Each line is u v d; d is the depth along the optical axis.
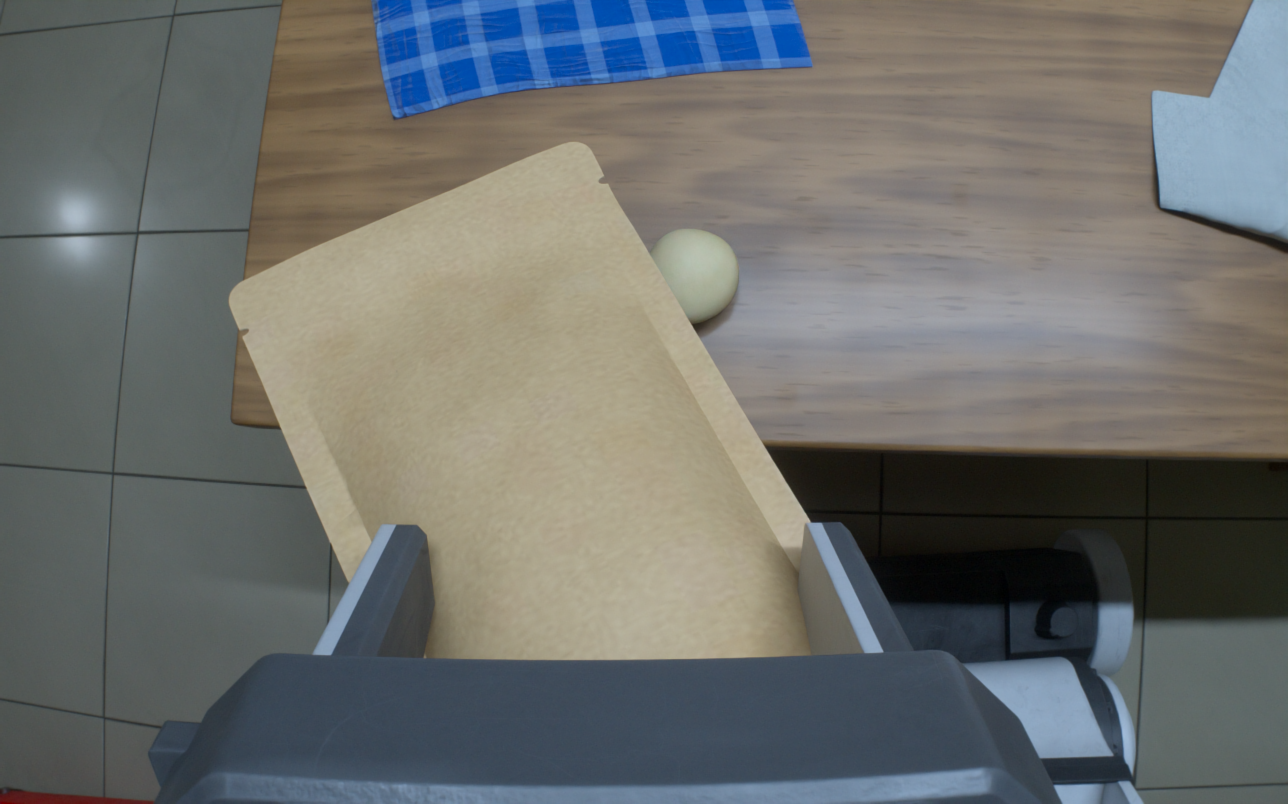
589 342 0.216
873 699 0.109
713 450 0.206
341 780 0.096
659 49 0.513
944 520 1.285
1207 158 0.475
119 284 1.435
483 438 0.197
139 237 1.441
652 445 0.195
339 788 0.095
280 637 1.345
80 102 1.484
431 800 0.095
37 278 1.451
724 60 0.509
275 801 0.094
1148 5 0.494
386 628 0.144
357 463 0.209
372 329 0.233
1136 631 1.241
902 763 0.099
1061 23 0.497
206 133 1.451
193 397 1.400
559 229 0.249
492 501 0.186
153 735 1.344
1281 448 0.460
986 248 0.486
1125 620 1.058
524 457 0.191
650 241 0.502
